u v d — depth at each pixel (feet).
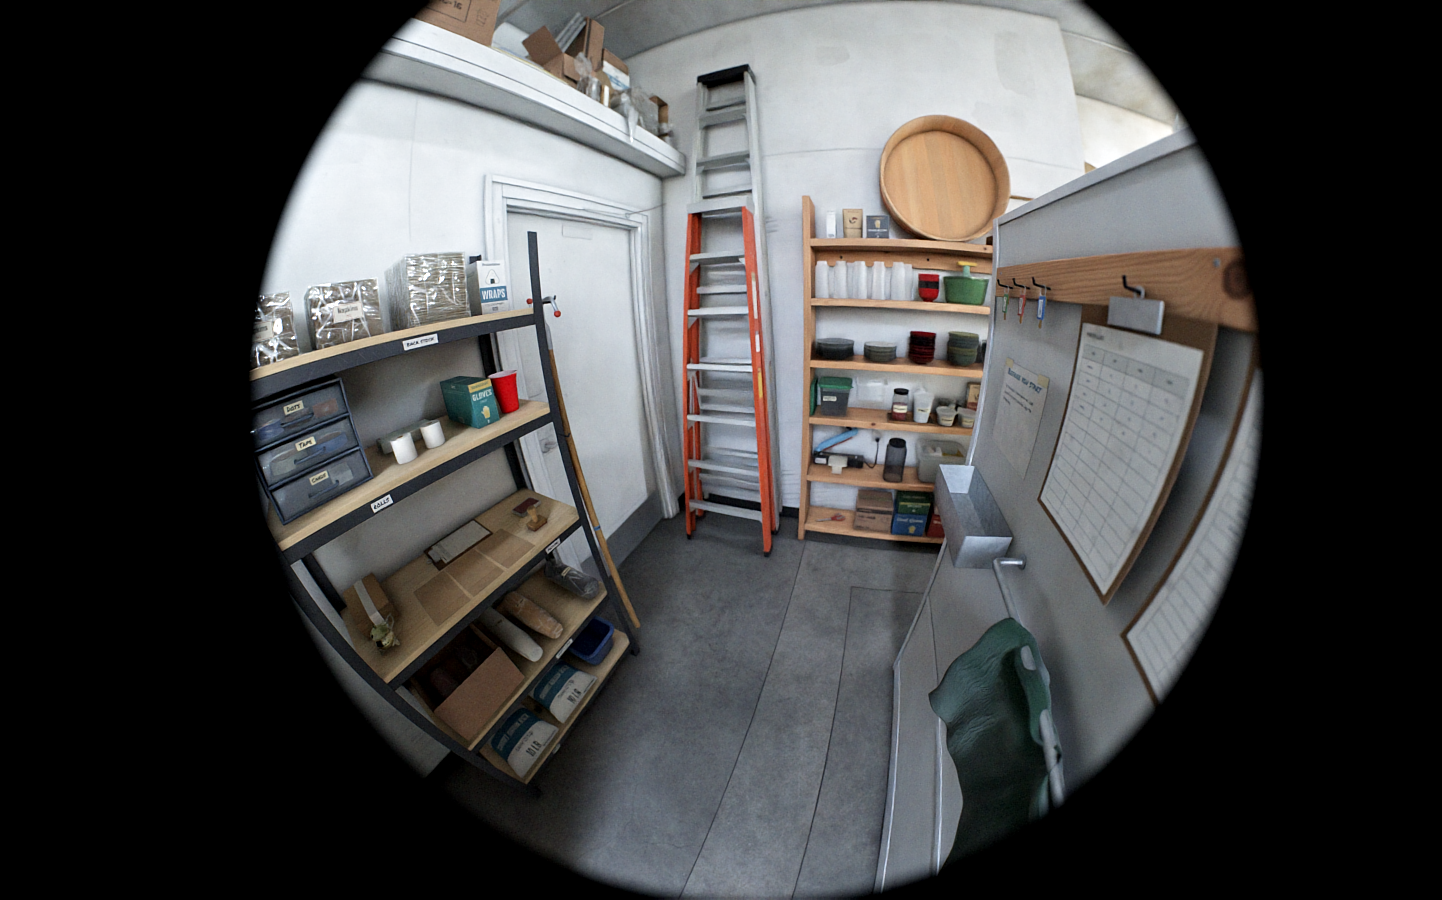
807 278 5.369
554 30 3.554
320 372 0.973
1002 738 0.831
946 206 4.777
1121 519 0.729
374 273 1.812
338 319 1.154
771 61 4.831
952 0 3.225
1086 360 1.044
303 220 1.016
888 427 5.699
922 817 1.251
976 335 5.073
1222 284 0.351
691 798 2.237
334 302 1.117
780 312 6.453
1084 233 1.056
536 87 2.494
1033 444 1.617
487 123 2.508
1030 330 1.714
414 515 2.318
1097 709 0.543
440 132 2.017
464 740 1.458
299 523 0.809
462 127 2.235
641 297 6.240
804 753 2.821
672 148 5.458
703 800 2.224
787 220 5.858
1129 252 0.741
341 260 1.464
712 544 6.963
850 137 5.001
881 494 6.716
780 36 4.572
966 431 5.261
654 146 4.925
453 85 1.783
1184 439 0.498
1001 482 2.008
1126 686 0.474
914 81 4.246
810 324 5.596
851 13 4.006
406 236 2.048
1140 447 0.691
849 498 7.209
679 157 5.747
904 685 3.122
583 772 2.325
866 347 5.661
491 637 2.687
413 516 2.305
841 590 5.573
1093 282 0.993
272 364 0.667
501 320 2.331
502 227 3.133
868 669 3.952
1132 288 0.702
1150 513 0.595
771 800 2.241
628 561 6.342
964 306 4.702
